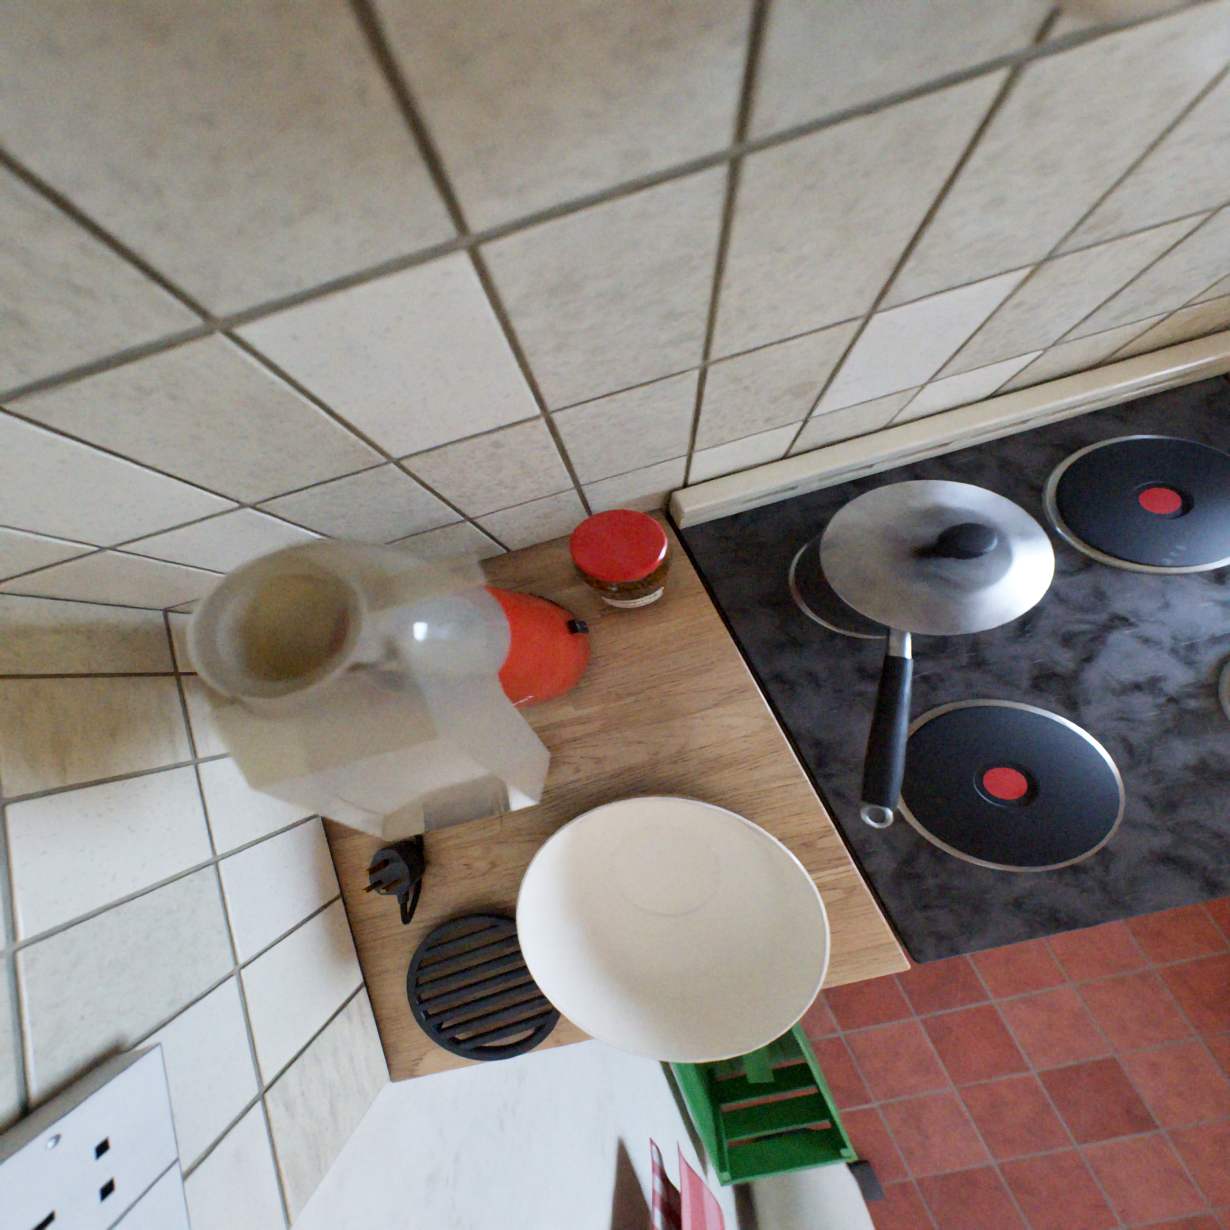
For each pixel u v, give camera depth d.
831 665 0.404
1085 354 0.359
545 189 0.139
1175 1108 0.979
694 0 0.107
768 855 0.344
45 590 0.293
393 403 0.211
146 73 0.097
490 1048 0.359
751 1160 0.879
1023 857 0.349
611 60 0.114
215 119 0.106
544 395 0.234
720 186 0.152
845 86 0.133
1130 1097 0.991
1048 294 0.265
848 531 0.324
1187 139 0.184
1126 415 0.420
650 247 0.167
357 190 0.127
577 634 0.381
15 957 0.222
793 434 0.360
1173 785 0.354
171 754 0.328
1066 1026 1.031
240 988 0.305
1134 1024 1.017
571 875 0.368
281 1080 0.300
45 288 0.130
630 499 0.407
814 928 0.297
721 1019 0.301
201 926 0.298
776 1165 0.860
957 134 0.156
